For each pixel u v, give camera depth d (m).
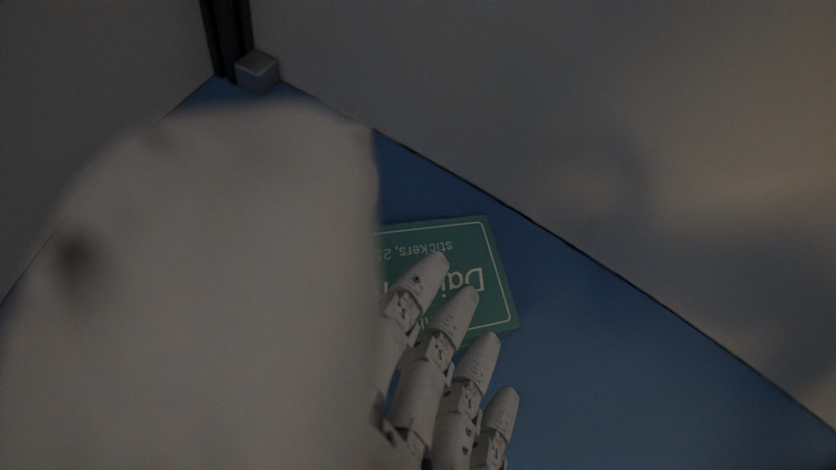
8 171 0.164
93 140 0.225
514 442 0.236
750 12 0.120
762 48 0.128
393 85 0.273
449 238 0.234
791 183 0.164
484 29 0.204
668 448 0.252
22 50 0.137
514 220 0.312
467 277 0.226
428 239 0.231
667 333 0.297
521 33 0.195
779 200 0.176
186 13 0.242
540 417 0.247
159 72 0.253
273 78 0.313
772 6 0.111
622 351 0.281
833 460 0.273
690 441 0.257
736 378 0.293
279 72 0.319
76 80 0.185
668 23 0.148
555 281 0.295
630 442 0.249
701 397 0.277
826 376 0.246
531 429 0.242
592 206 0.269
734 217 0.205
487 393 0.248
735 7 0.123
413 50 0.240
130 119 0.251
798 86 0.128
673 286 0.284
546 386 0.257
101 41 0.187
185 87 0.291
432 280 0.135
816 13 0.100
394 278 0.216
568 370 0.266
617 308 0.297
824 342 0.223
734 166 0.182
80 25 0.165
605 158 0.232
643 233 0.261
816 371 0.250
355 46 0.259
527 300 0.283
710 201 0.209
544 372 0.262
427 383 0.108
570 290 0.295
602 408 0.258
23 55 0.139
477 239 0.238
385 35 0.240
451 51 0.227
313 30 0.263
